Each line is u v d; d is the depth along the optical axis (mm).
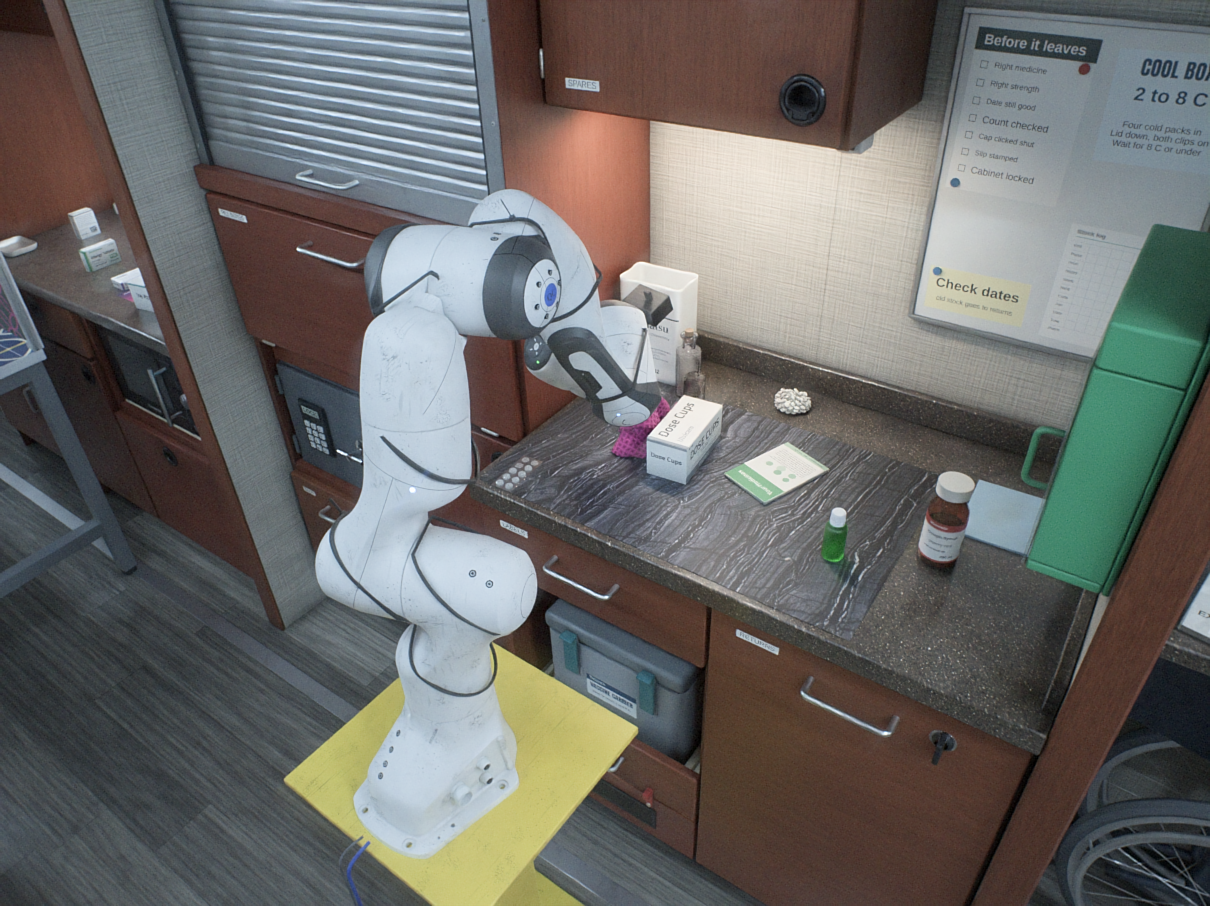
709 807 1611
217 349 1990
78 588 2617
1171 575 846
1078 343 1355
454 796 1045
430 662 965
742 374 1754
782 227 1570
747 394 1692
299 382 2062
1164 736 1530
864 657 1154
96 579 2647
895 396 1587
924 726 1176
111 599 2574
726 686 1391
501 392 1574
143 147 1703
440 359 826
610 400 1164
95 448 2707
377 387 826
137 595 2585
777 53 1093
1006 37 1202
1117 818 1458
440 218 1473
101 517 2518
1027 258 1337
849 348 1615
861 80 1085
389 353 813
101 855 1910
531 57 1296
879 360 1591
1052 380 1422
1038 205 1289
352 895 1085
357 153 1522
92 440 2685
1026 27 1182
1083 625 1107
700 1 1117
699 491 1450
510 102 1290
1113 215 1236
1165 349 763
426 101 1364
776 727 1369
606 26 1214
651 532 1370
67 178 2588
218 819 1977
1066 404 1428
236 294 1958
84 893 1839
